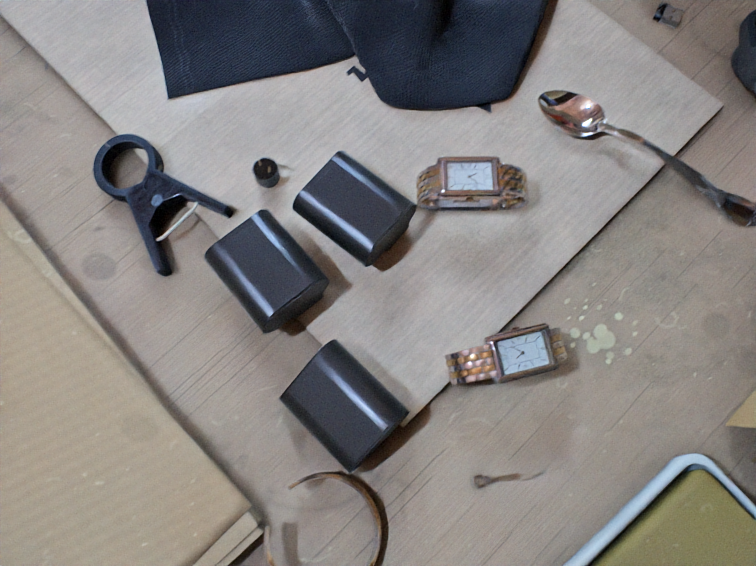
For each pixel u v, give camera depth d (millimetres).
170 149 451
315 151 450
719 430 396
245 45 472
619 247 432
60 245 437
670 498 359
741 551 347
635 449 394
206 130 455
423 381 402
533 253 426
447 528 382
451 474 391
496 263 424
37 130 462
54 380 398
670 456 392
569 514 383
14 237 426
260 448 396
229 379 409
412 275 423
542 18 462
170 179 429
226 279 394
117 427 389
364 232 396
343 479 378
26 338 405
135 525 373
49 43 478
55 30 481
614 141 449
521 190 410
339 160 411
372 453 395
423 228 432
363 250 396
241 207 438
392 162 446
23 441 387
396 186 441
